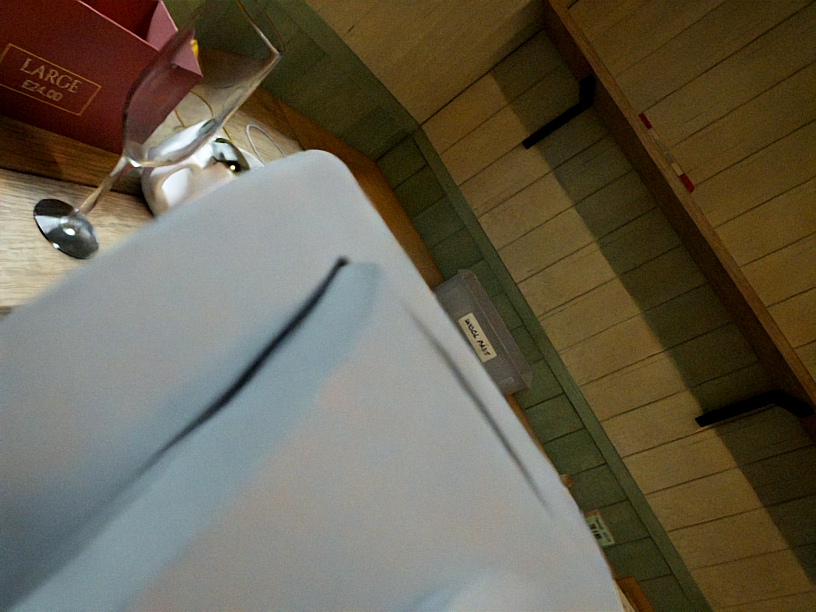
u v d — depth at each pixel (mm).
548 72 1450
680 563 1465
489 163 1559
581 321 1501
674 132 1334
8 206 387
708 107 1294
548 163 1483
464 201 1604
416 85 1395
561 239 1496
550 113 1462
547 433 1592
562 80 1437
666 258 1381
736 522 1392
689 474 1428
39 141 450
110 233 465
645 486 1484
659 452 1455
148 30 515
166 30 503
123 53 426
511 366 1332
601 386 1501
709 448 1397
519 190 1531
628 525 1520
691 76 1302
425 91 1449
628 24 1347
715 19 1264
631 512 1511
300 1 908
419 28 1163
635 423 1473
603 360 1489
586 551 75
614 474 1513
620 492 1518
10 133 427
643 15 1330
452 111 1588
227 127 816
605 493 1538
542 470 79
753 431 1346
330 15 987
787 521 1339
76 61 414
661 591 1504
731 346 1342
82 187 466
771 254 1278
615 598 75
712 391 1376
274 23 937
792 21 1200
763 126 1250
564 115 1427
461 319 1370
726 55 1264
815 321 1256
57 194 435
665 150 1193
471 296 1348
